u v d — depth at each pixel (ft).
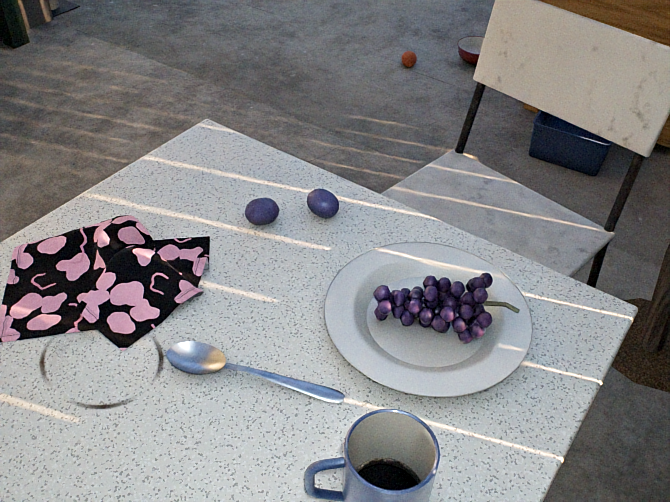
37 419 2.217
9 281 2.677
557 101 4.465
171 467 2.103
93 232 2.768
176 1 10.822
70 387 2.315
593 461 4.868
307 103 8.535
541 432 2.234
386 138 7.981
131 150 7.648
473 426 2.245
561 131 7.345
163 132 7.944
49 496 2.019
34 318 2.538
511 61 4.606
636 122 4.150
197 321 2.556
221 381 2.352
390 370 2.330
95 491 2.036
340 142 7.889
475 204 4.696
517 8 4.455
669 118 7.579
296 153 7.694
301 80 8.978
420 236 2.960
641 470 4.824
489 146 7.915
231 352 2.449
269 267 2.787
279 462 2.126
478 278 2.452
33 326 2.508
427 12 10.769
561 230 4.512
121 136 7.857
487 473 2.118
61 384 2.323
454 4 11.044
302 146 7.804
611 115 4.244
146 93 8.612
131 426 2.208
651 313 5.383
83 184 7.152
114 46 9.575
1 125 7.964
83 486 2.047
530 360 2.460
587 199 7.203
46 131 7.893
